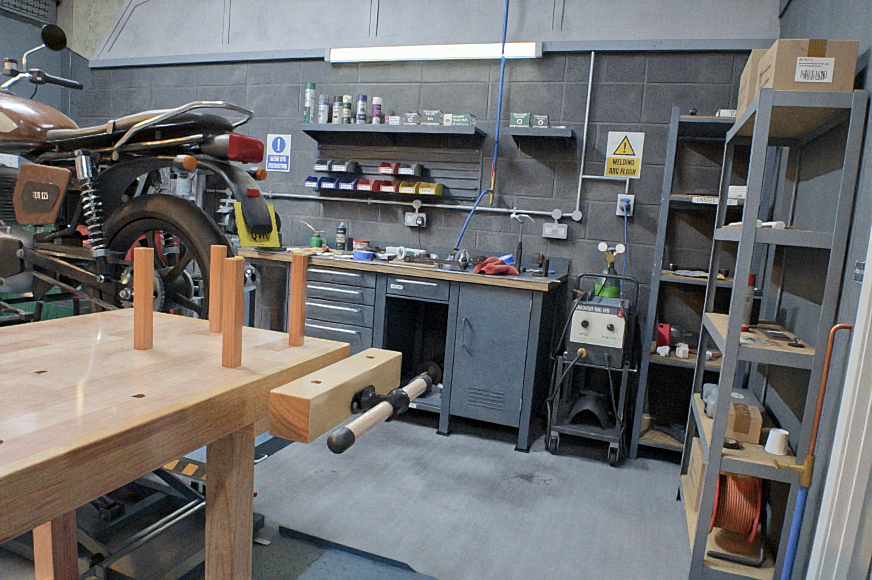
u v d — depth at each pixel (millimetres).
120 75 4581
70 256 1784
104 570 1604
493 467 2772
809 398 1677
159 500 2103
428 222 3785
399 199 3840
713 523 1890
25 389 756
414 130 3481
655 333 3361
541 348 3172
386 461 2747
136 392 785
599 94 3337
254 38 4116
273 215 1701
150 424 694
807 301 1960
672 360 2877
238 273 926
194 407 765
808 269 1994
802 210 2164
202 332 1178
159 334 1130
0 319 2080
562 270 3494
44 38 2179
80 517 2034
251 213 1588
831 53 1614
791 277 2215
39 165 1732
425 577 1862
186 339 1108
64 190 1703
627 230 3359
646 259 3338
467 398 3072
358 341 3267
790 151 2294
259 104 4146
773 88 1632
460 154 3651
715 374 3268
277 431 846
